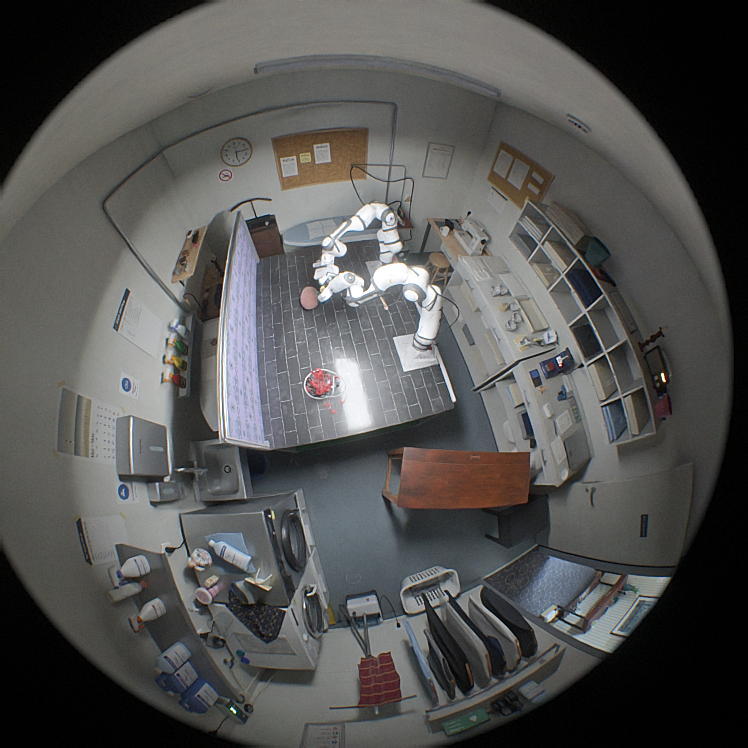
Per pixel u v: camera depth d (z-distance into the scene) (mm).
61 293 447
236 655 571
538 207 1106
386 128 1411
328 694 447
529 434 1776
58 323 446
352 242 2104
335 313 1773
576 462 1211
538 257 1364
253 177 1660
